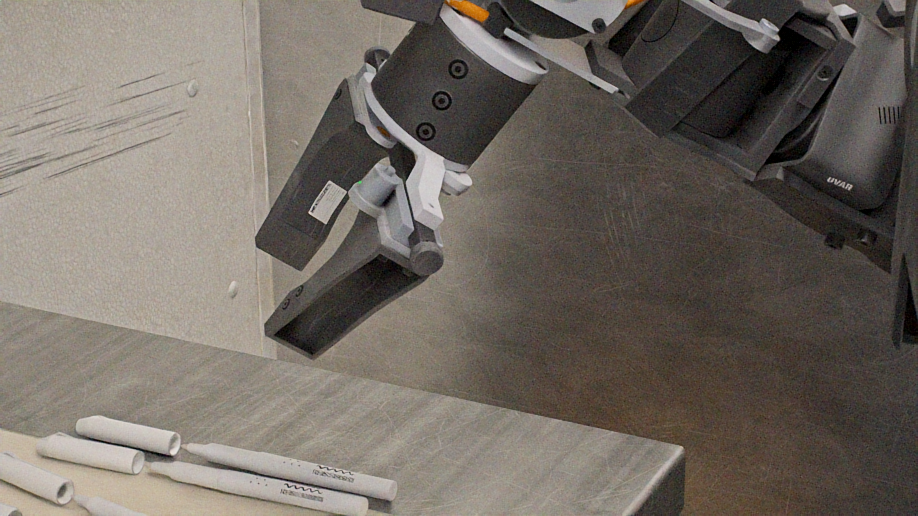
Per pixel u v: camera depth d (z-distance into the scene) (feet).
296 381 3.548
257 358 3.648
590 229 5.159
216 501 3.105
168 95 5.120
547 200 5.192
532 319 5.344
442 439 3.317
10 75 4.521
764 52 2.457
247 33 5.407
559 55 2.543
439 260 2.393
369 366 5.669
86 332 3.776
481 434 3.333
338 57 5.354
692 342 5.129
